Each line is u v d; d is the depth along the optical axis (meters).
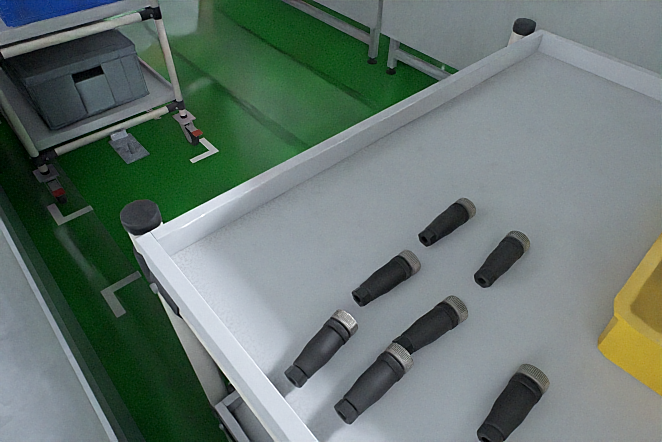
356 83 2.387
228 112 2.170
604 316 0.333
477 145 0.474
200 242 0.373
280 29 2.818
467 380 0.297
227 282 0.346
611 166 0.456
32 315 0.557
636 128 0.504
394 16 2.198
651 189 0.433
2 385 0.496
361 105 2.241
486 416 0.281
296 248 0.371
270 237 0.379
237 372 0.271
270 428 0.279
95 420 0.472
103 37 1.717
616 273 0.361
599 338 0.315
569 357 0.310
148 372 1.267
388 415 0.280
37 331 0.542
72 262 1.526
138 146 1.705
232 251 0.367
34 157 1.576
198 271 0.352
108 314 1.392
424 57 2.608
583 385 0.296
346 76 2.435
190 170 1.869
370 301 0.328
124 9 1.532
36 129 1.676
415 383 0.294
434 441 0.270
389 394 0.289
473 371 0.301
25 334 0.539
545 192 0.426
